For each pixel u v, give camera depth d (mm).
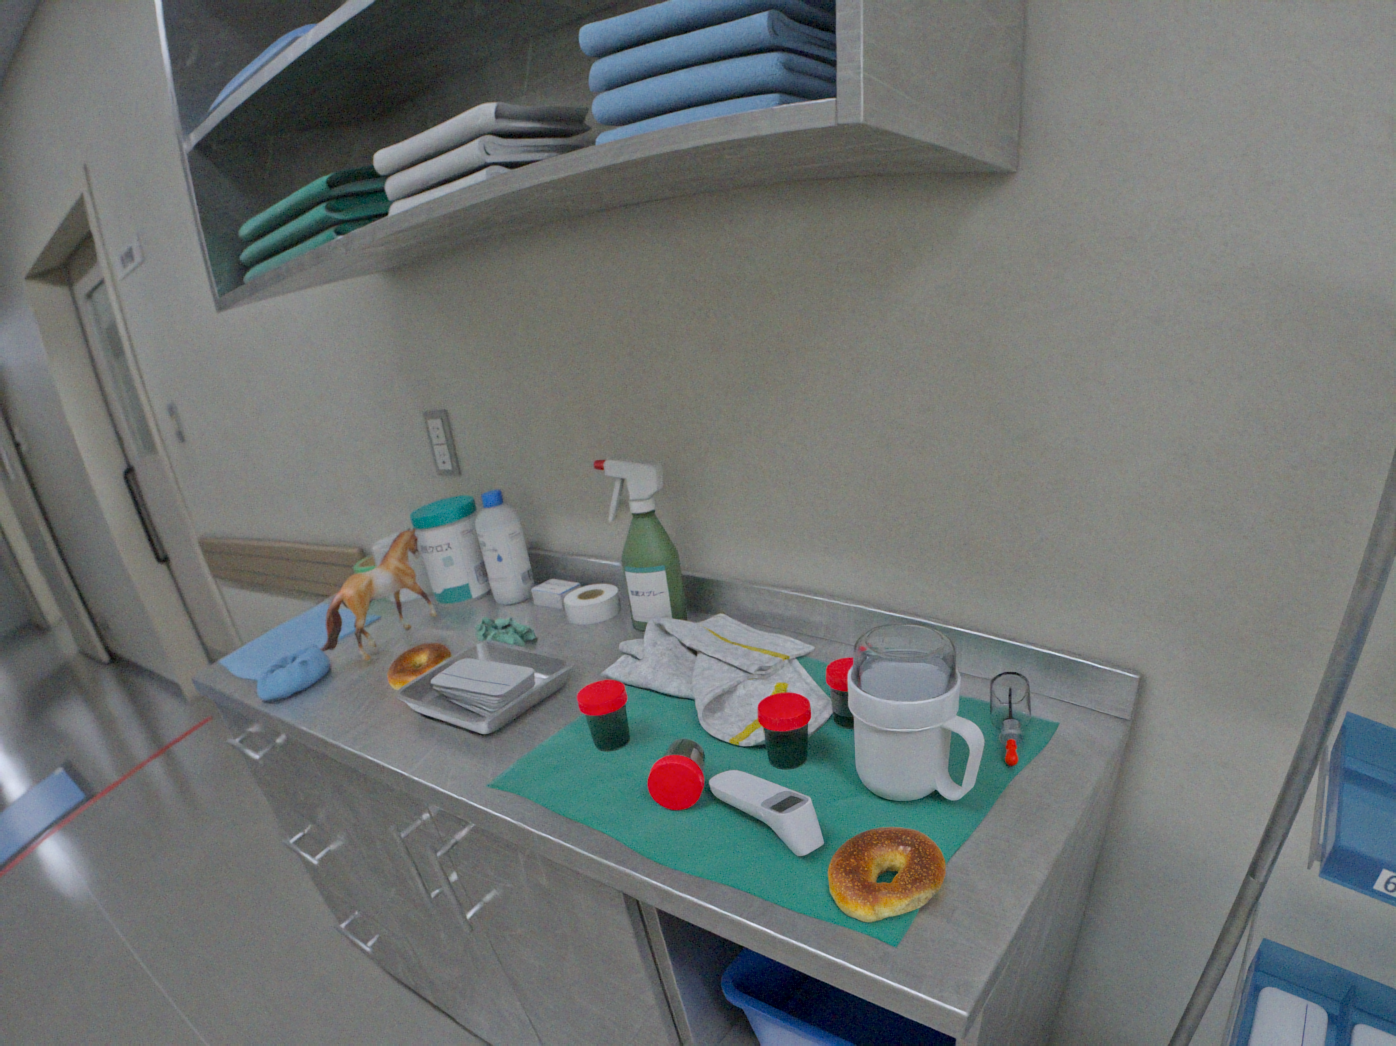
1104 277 582
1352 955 936
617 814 749
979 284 637
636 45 413
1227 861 952
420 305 925
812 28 392
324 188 565
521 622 1095
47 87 751
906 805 757
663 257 744
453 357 974
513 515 1063
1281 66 378
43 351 1597
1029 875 689
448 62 572
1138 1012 1210
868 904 634
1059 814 751
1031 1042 1092
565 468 1037
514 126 513
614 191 575
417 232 581
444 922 1124
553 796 772
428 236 634
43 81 737
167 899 1896
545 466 1051
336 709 937
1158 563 755
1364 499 603
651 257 749
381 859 1108
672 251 734
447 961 1249
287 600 1743
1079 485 740
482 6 442
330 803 1085
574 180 476
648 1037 976
